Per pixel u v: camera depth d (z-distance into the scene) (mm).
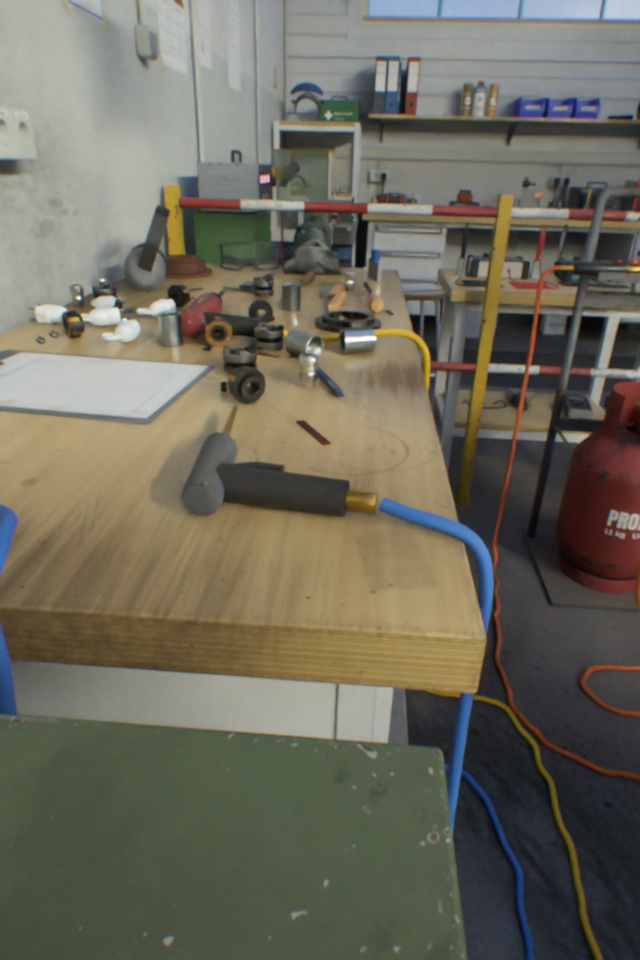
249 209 1888
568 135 4306
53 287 1282
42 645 423
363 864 203
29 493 547
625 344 4469
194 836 210
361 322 1101
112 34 1498
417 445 661
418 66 3927
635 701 1456
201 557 465
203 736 246
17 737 244
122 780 228
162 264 1375
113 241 1570
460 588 438
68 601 415
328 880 198
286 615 408
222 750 240
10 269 1124
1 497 539
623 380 3683
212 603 417
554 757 1311
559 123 4116
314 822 215
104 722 251
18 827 211
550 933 1009
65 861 201
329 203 1863
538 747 1333
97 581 435
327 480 513
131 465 602
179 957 178
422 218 3936
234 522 511
